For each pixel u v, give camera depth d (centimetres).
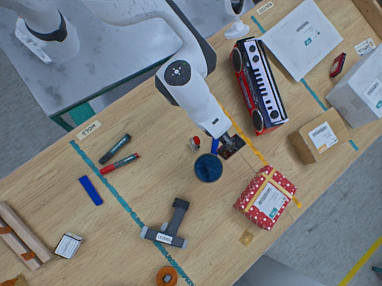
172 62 57.3
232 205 95.4
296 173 102.5
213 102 64.2
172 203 90.5
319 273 194.6
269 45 101.6
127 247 85.9
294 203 101.1
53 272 80.4
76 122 153.5
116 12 47.1
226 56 100.4
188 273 89.6
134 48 102.3
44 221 81.1
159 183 90.2
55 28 82.5
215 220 93.4
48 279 79.9
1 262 77.6
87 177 84.3
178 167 92.2
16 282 77.9
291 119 104.3
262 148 100.2
